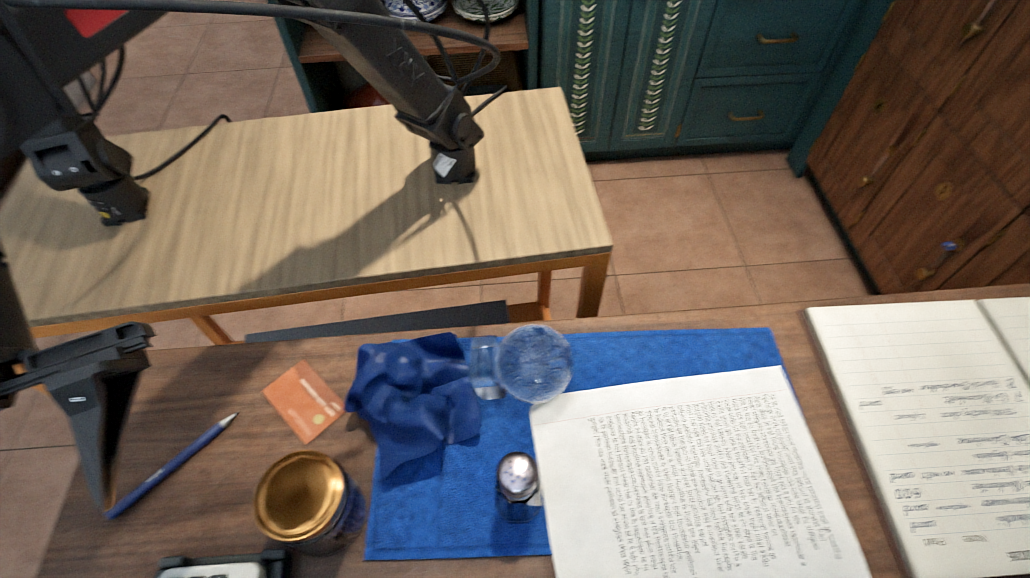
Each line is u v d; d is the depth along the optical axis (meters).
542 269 0.697
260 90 2.145
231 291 0.640
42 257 0.675
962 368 0.561
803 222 1.704
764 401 0.551
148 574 0.470
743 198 1.767
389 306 1.539
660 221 1.713
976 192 1.128
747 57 1.535
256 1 2.562
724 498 0.497
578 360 0.582
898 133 1.335
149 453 0.533
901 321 0.595
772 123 1.745
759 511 0.490
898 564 0.466
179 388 0.574
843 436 0.534
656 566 0.466
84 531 0.491
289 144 0.792
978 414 0.531
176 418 0.554
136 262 0.668
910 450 0.512
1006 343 0.578
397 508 0.497
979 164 1.115
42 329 0.641
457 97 0.623
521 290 1.565
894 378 0.556
